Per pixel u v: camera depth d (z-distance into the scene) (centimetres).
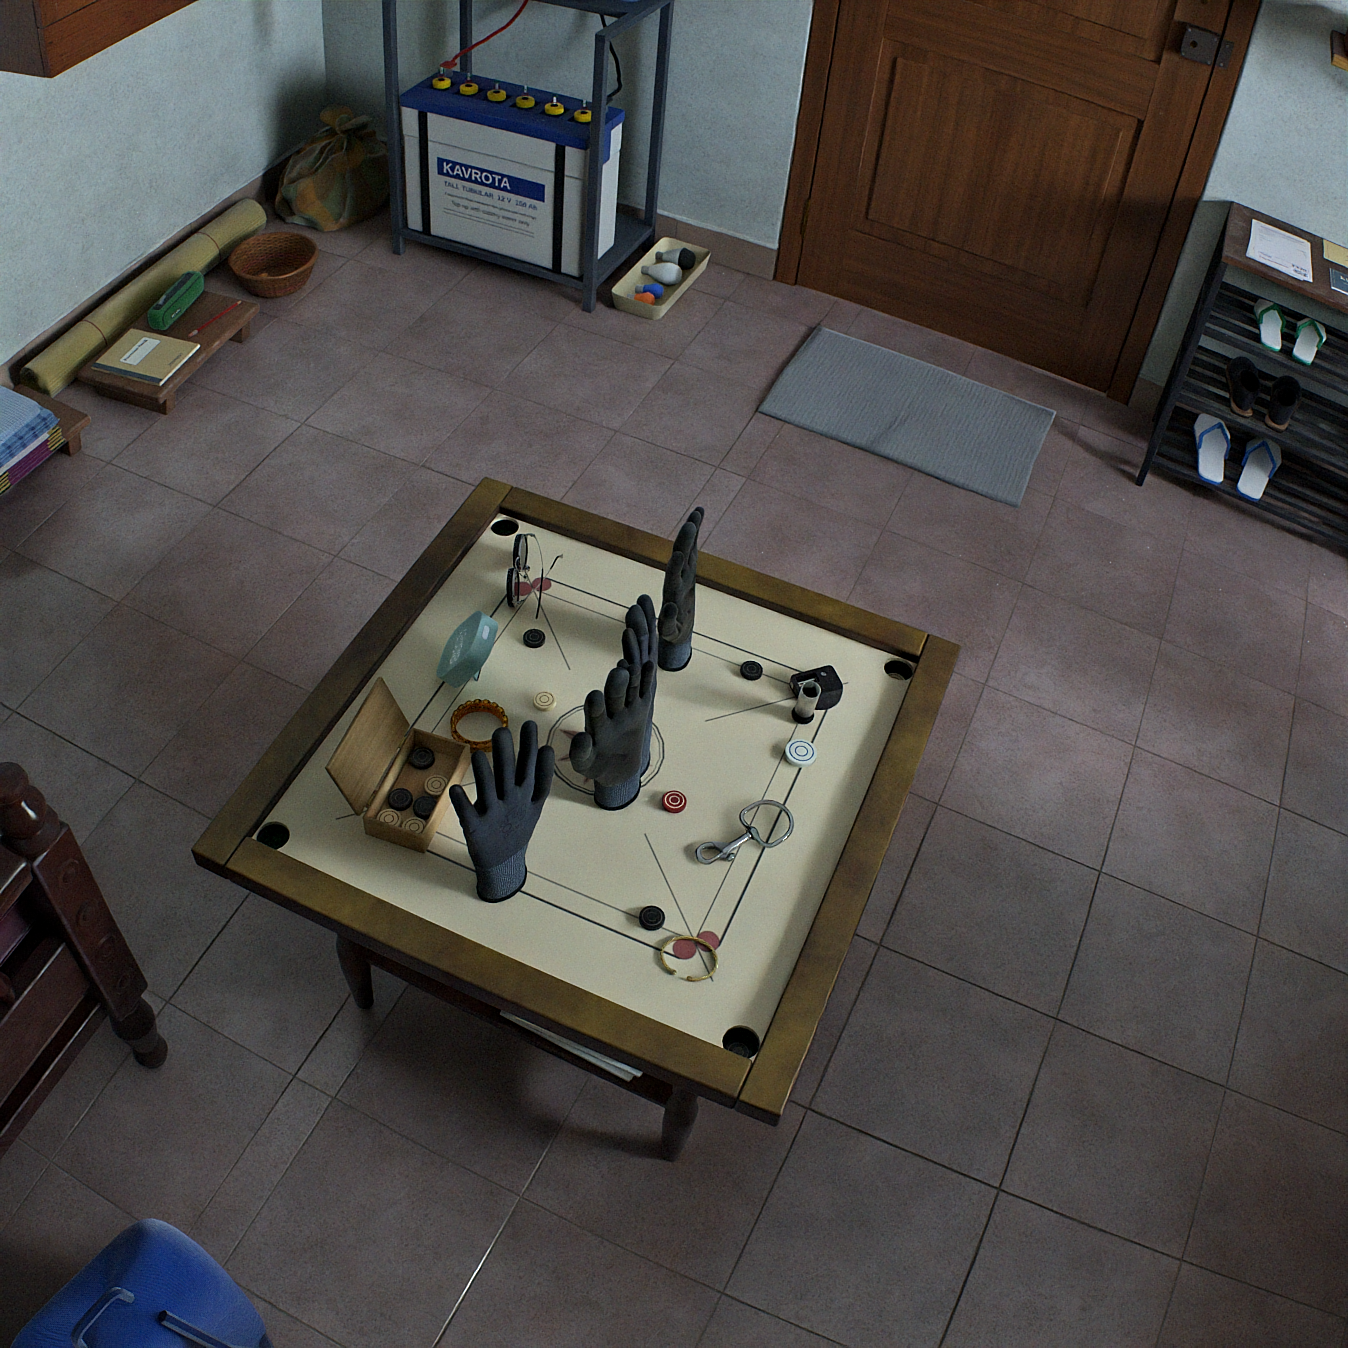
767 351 303.4
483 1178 173.9
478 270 318.9
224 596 241.1
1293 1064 190.6
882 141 284.8
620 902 148.2
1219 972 201.6
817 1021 138.2
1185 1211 174.3
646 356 298.5
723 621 177.7
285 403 279.8
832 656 174.9
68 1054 156.0
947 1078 187.8
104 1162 169.3
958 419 290.9
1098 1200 175.5
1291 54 224.3
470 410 281.4
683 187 316.6
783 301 318.4
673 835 154.6
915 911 206.7
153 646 231.9
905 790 159.1
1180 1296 165.5
